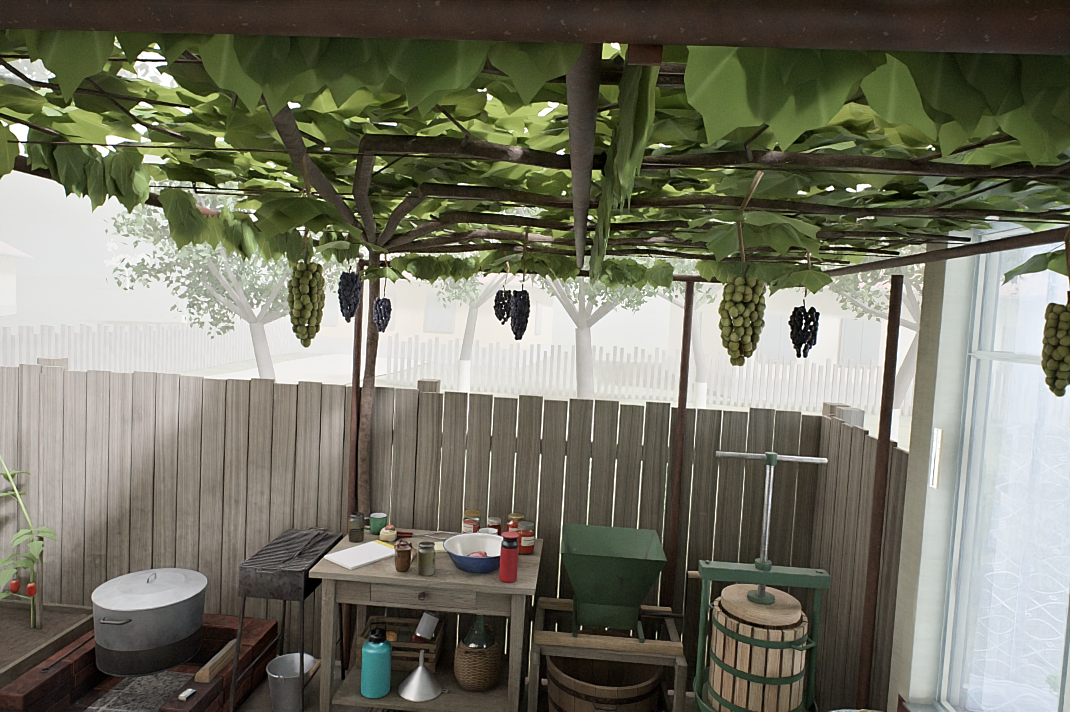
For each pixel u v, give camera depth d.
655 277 3.131
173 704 2.653
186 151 1.499
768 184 1.401
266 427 3.415
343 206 1.766
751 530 3.270
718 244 1.203
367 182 1.373
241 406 3.418
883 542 2.512
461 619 3.396
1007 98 0.494
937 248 2.245
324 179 1.408
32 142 1.192
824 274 1.860
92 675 3.053
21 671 2.950
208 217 1.842
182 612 2.895
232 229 1.957
